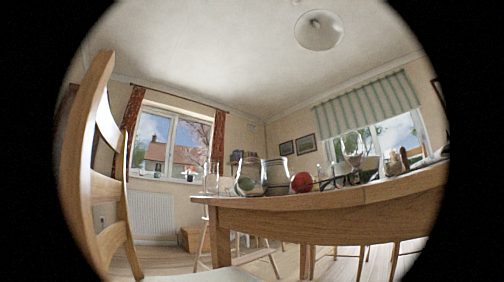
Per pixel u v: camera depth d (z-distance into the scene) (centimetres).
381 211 18.6
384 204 18.5
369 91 177.5
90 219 9.0
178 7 93.4
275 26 129.9
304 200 25.2
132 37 108.3
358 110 192.0
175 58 162.1
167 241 161.6
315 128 251.0
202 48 155.0
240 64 188.3
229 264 54.4
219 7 103.6
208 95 250.9
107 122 23.9
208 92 242.9
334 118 224.6
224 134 277.1
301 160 267.7
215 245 54.8
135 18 86.2
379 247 92.6
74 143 8.4
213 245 56.0
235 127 298.5
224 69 195.5
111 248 17.3
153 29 109.9
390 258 64.0
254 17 118.8
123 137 37.4
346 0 79.0
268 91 248.9
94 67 10.5
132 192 147.1
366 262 77.7
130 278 58.4
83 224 7.1
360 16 91.7
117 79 158.1
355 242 20.6
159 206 166.3
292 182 48.9
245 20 122.4
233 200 41.0
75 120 8.7
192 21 114.9
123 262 76.7
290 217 34.0
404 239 12.9
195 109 249.1
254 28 133.2
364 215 21.1
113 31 86.9
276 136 324.7
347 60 164.7
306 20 77.0
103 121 21.0
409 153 74.7
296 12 109.1
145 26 101.8
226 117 290.0
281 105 291.2
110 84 149.7
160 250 136.5
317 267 100.2
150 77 184.4
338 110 220.3
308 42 90.6
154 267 90.5
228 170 263.2
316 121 251.6
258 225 41.3
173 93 225.2
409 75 119.2
